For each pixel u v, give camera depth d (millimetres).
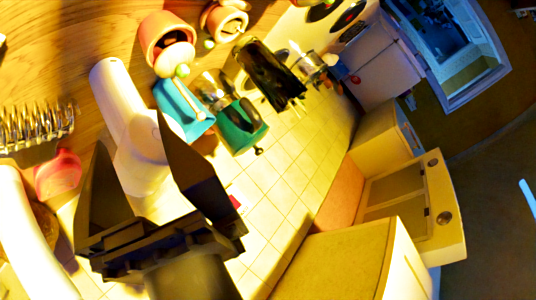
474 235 915
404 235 362
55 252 164
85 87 135
